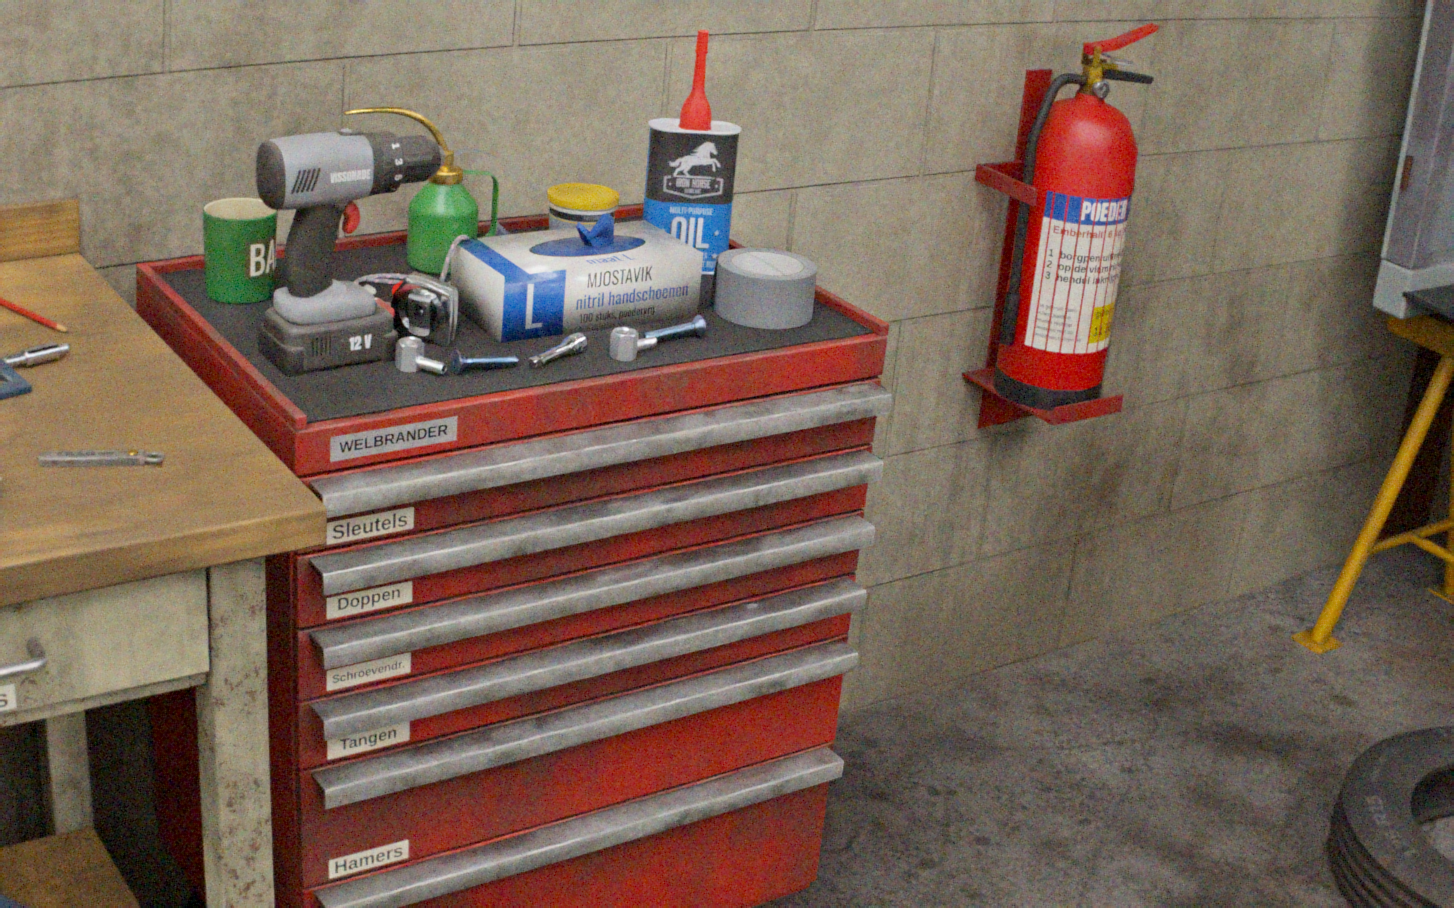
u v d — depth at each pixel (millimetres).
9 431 1656
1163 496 3404
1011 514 3191
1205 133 3123
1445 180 3333
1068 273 2813
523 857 2083
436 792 2026
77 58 2051
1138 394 3263
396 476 1831
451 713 1999
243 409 1881
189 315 1979
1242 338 3371
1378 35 3291
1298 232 3355
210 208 2054
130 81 2097
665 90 2508
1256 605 3620
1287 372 3483
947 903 2695
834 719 2331
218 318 2008
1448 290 3320
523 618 1963
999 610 3263
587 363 1985
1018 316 2876
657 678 2144
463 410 1872
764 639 2214
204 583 1587
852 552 2242
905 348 2918
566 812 2142
